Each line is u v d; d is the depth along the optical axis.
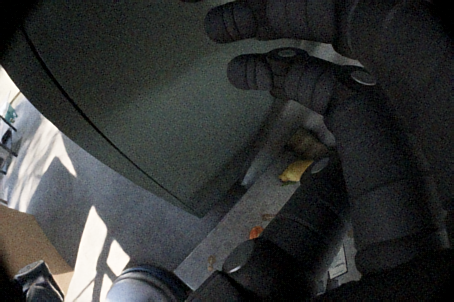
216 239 0.400
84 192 1.162
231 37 0.065
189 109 0.173
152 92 0.116
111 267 0.952
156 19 0.074
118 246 1.037
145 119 0.129
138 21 0.067
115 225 1.102
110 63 0.073
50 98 0.053
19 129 1.271
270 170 0.499
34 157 1.178
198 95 0.168
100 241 1.022
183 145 0.218
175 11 0.079
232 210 0.437
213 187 0.637
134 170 0.165
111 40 0.063
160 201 1.239
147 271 0.896
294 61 0.058
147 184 0.208
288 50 0.064
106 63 0.070
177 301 0.790
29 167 1.114
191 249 1.116
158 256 1.060
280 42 0.224
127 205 1.186
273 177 0.491
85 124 0.085
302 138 0.470
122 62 0.079
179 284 0.949
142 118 0.126
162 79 0.115
